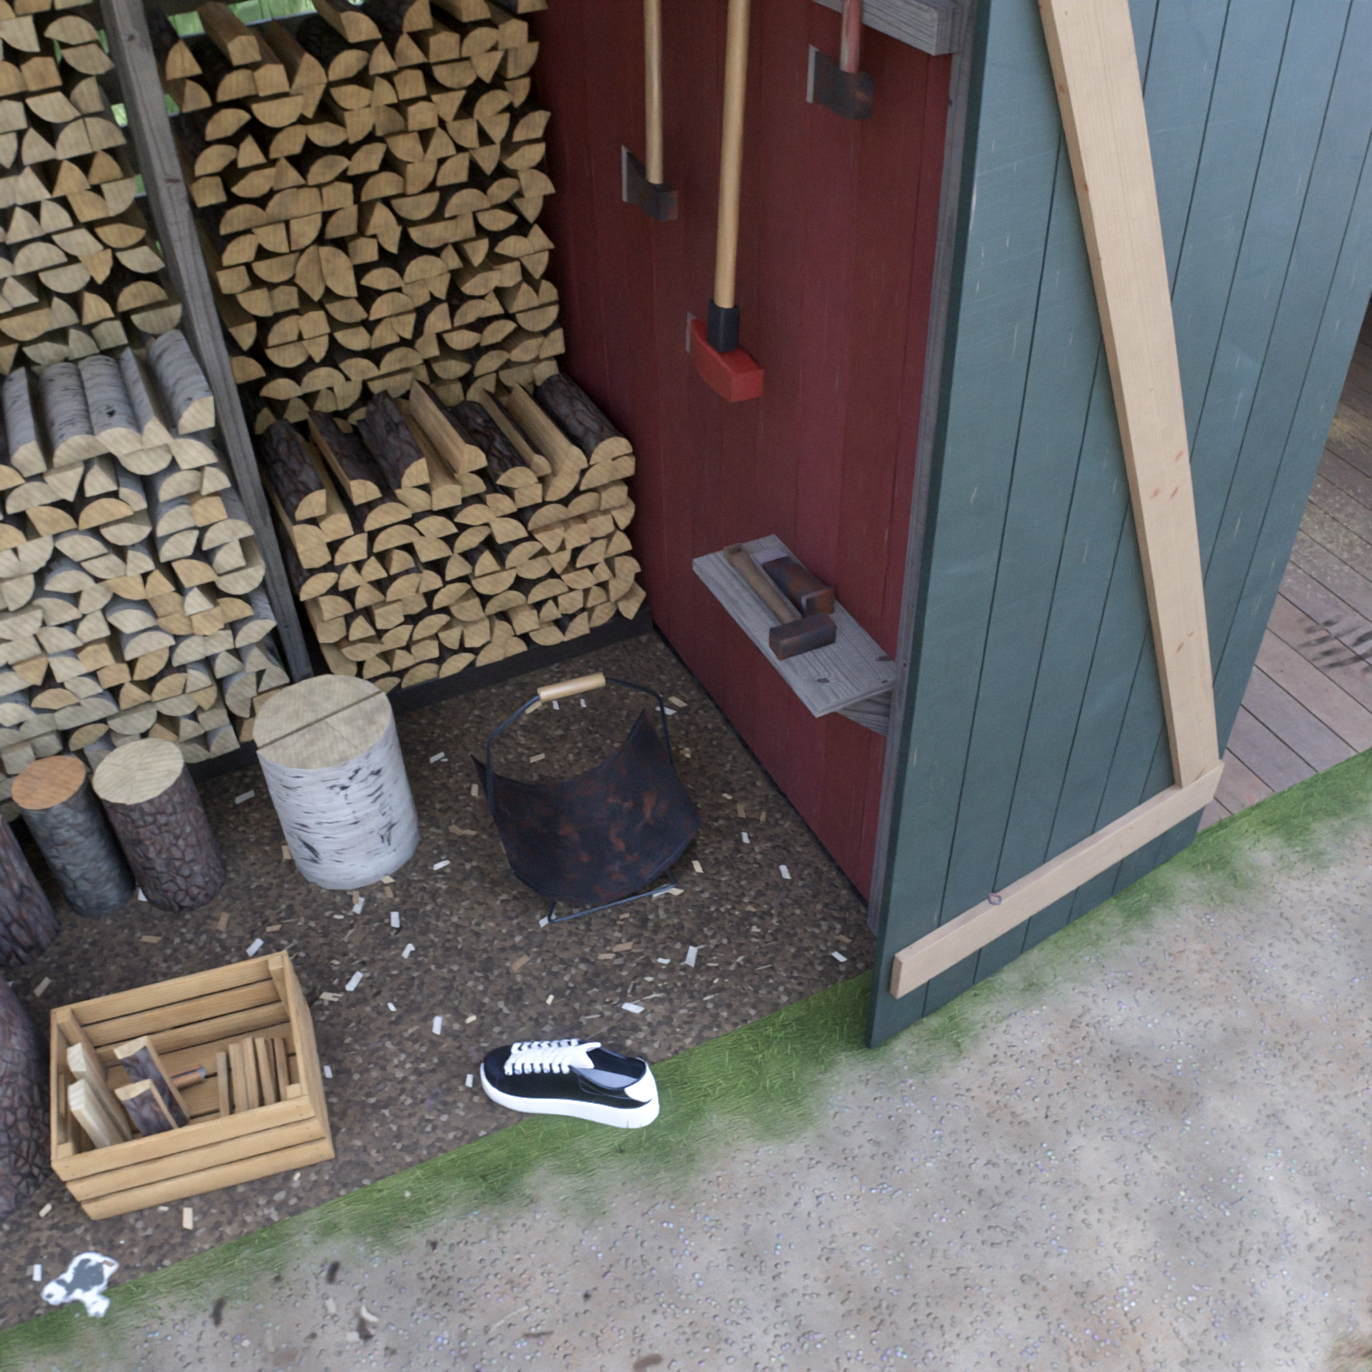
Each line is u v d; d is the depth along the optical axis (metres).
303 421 2.845
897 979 2.115
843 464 2.031
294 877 2.597
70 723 2.546
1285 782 2.720
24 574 2.314
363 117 2.446
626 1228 2.055
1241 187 1.485
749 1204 2.081
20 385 2.339
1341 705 2.885
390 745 2.465
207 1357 1.901
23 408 2.275
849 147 1.719
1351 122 1.534
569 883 2.508
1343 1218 2.019
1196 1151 2.120
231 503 2.497
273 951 2.463
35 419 2.305
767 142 1.907
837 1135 2.167
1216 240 1.515
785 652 2.080
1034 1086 2.223
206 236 2.635
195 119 2.436
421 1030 2.333
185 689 2.620
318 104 2.525
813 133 1.787
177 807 2.389
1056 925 2.406
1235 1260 1.979
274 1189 2.110
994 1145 2.144
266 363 2.747
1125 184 1.340
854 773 2.357
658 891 2.548
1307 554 3.295
